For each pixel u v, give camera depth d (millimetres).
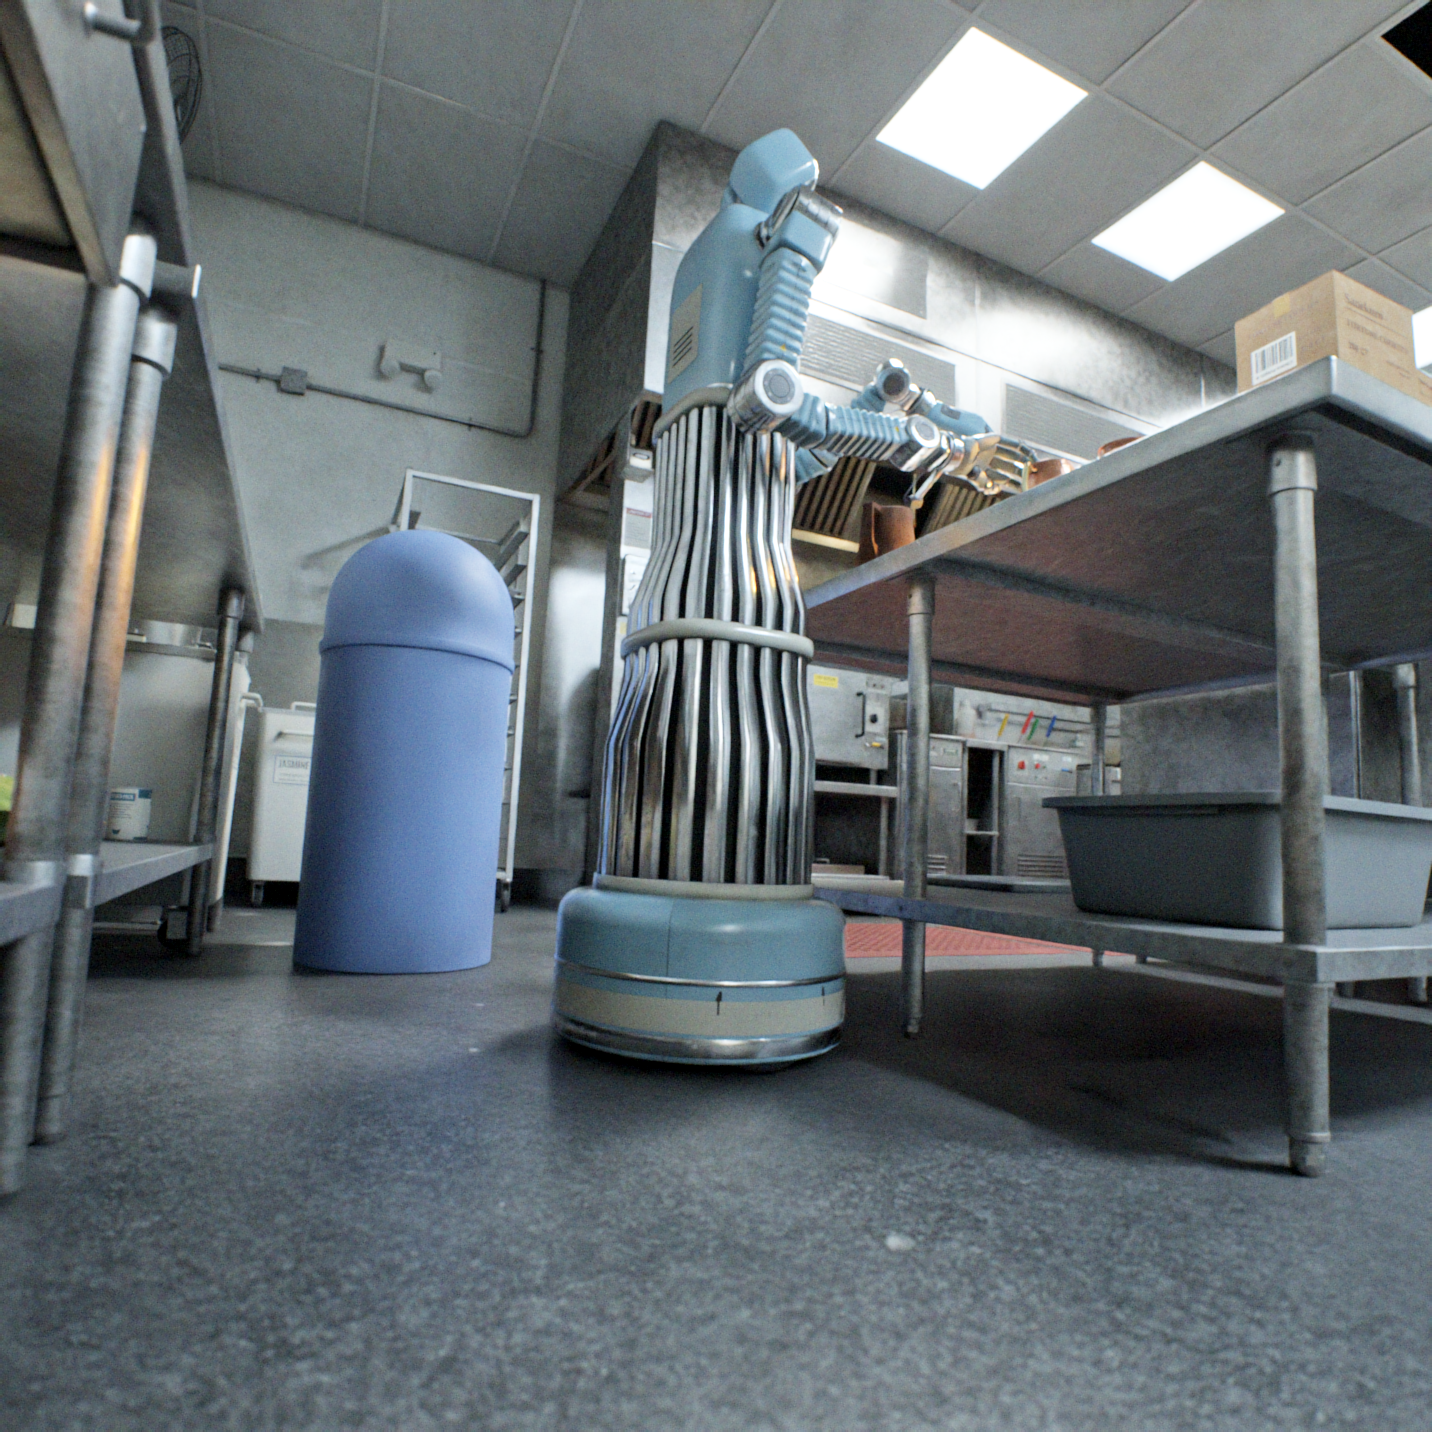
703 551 1333
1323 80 2962
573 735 4277
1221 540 1366
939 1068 1275
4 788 928
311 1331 530
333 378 3930
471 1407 468
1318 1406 492
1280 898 1087
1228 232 3747
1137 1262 675
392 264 4083
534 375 4317
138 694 1987
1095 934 1124
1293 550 942
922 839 1500
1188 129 3226
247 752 3661
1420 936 1105
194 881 1938
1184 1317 592
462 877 1957
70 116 478
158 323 883
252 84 3237
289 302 3873
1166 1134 1001
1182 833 1177
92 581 728
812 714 3935
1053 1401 494
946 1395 498
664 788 1275
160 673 2009
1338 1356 545
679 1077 1163
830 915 1283
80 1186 712
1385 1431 469
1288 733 928
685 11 2877
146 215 753
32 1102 683
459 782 1959
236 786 3633
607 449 4238
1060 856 4518
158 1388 464
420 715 1916
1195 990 2157
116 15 533
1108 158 3397
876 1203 775
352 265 4004
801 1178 827
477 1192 756
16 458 1299
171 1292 562
